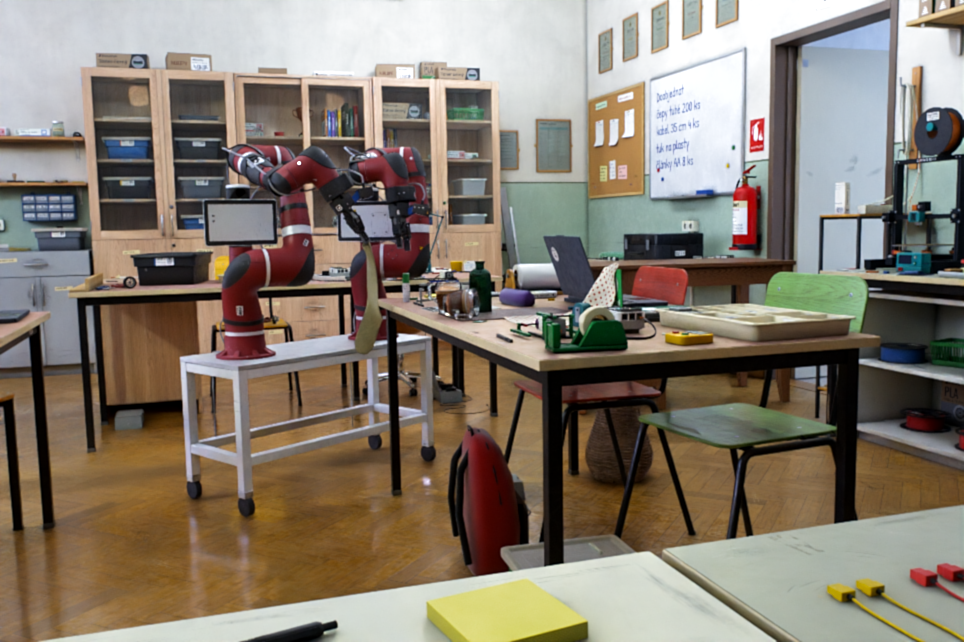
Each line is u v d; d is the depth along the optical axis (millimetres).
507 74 7403
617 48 7058
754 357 1848
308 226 3135
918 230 4210
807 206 5284
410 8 7094
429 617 567
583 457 3675
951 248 4031
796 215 5290
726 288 5772
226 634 553
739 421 2305
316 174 2796
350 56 6984
